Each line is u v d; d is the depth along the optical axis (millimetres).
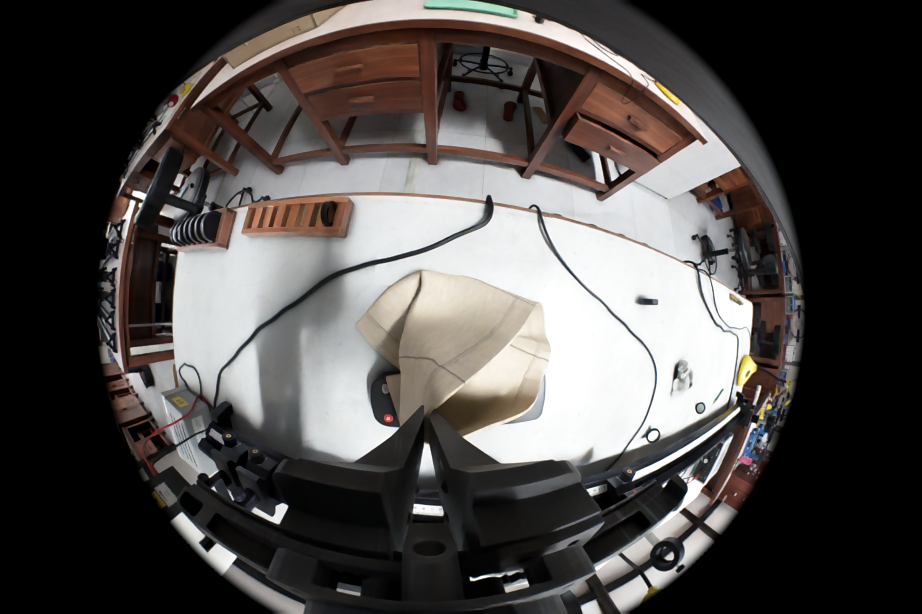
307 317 239
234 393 230
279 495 149
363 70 448
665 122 386
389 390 211
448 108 1141
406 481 58
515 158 1005
